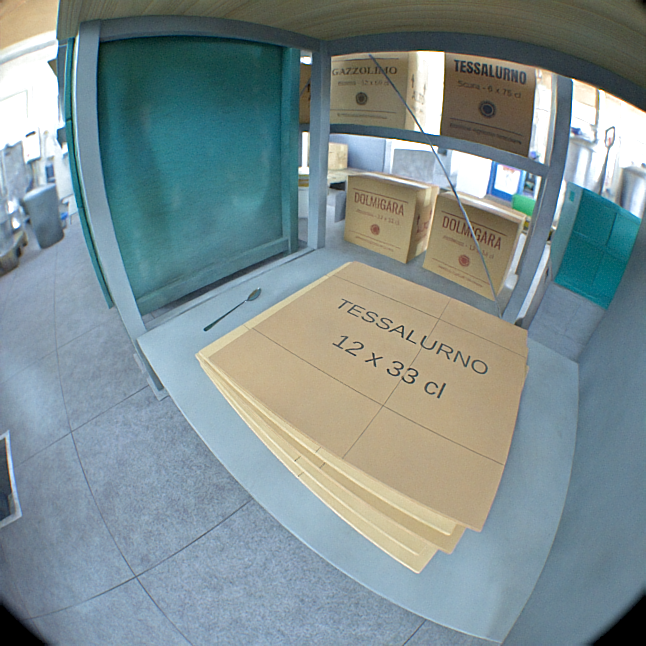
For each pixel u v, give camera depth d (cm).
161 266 65.7
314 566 31.6
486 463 27.4
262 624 21.1
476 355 44.0
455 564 19.4
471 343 46.6
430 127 256.3
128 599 18.3
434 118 256.0
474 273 74.7
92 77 23.3
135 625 13.8
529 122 45.3
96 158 31.5
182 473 44.2
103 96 35.0
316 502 28.2
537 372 44.3
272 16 35.6
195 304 61.4
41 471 32.7
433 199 88.2
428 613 14.4
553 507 21.7
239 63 54.2
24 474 29.4
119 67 33.7
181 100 49.5
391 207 84.3
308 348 45.5
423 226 89.6
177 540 32.2
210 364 43.2
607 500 12.6
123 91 37.9
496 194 219.6
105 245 39.2
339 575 30.1
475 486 25.0
